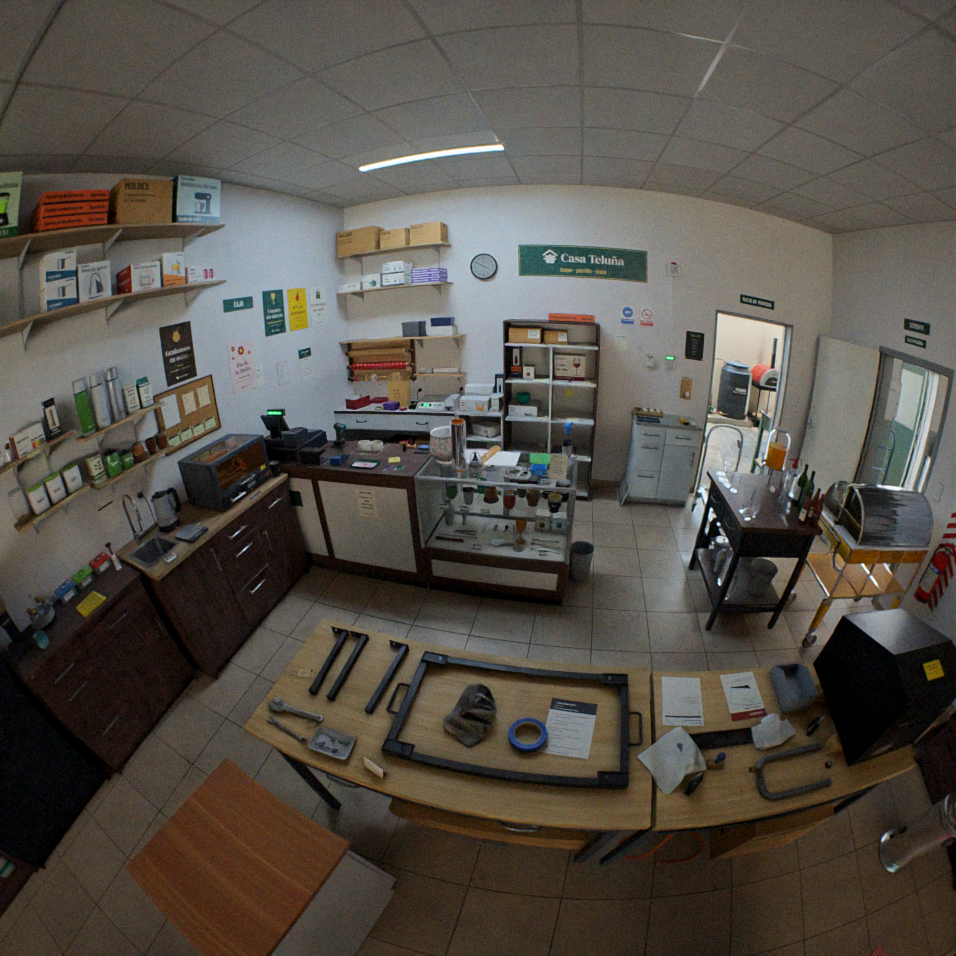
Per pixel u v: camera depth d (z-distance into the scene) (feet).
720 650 7.043
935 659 1.546
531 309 12.510
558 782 2.721
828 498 6.447
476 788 2.776
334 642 4.447
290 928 1.311
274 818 2.302
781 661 6.307
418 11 2.263
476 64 3.687
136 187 3.863
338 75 3.545
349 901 2.147
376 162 7.846
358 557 9.745
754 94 2.913
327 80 3.620
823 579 6.312
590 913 2.722
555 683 3.888
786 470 12.274
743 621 7.675
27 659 2.664
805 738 2.524
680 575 9.570
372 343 14.215
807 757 2.306
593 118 5.408
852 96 1.653
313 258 11.271
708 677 3.691
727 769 2.558
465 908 2.972
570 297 12.034
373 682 3.924
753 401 22.399
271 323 10.018
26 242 2.244
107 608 4.364
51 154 1.864
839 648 2.750
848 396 8.624
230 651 6.920
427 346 13.866
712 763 2.629
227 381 8.741
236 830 2.061
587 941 2.287
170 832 1.755
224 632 6.809
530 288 12.214
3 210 1.505
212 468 6.817
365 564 9.753
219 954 0.799
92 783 2.920
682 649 7.289
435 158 8.106
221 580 6.850
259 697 6.289
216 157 5.161
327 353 13.134
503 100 4.954
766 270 9.697
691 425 11.636
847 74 1.317
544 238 11.371
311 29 2.225
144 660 4.996
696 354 11.692
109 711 3.871
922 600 4.533
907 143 1.705
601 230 10.804
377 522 9.104
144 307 5.738
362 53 3.062
